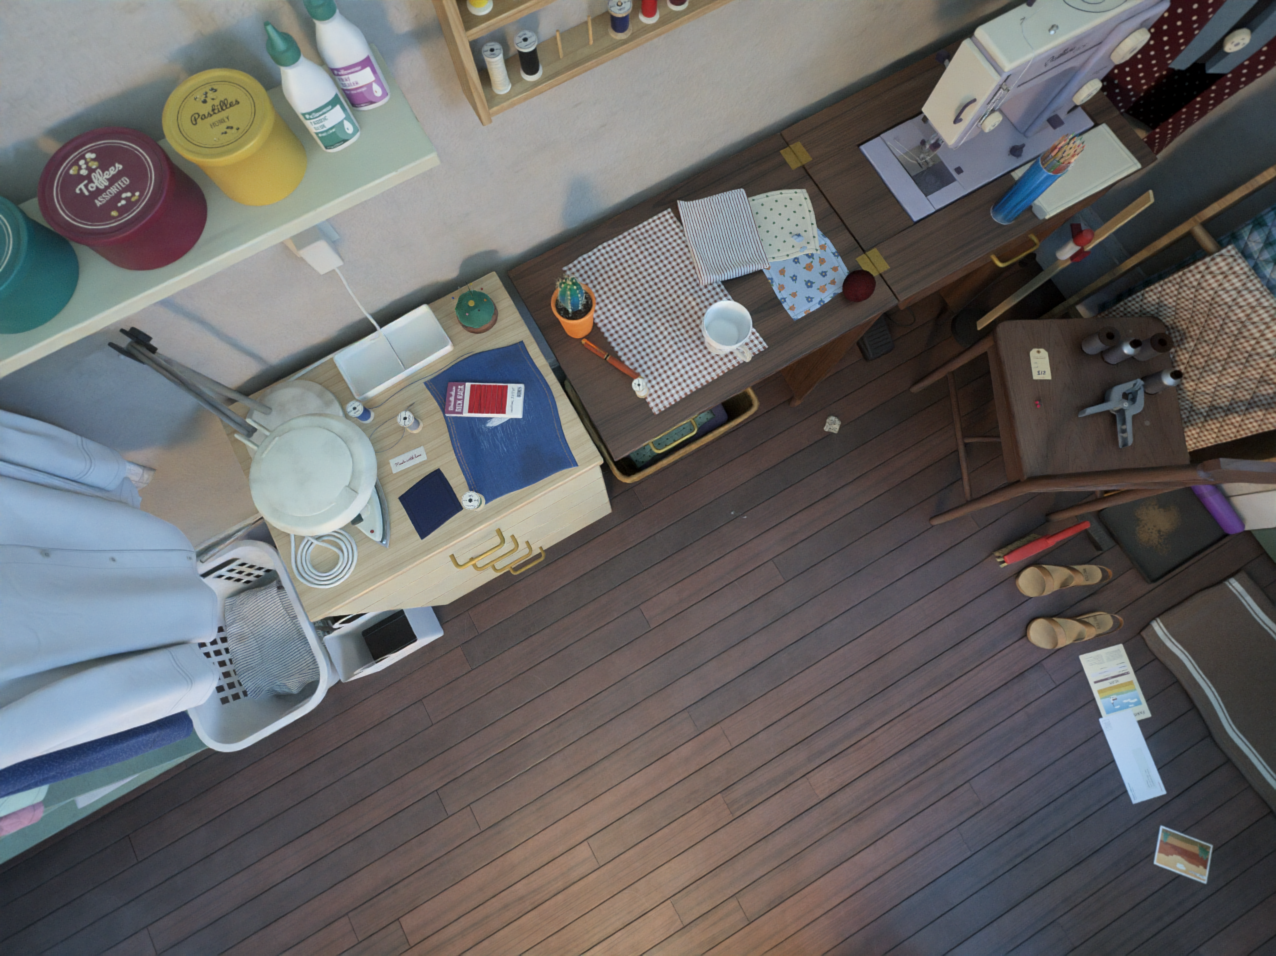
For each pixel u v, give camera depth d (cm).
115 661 71.3
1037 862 159.4
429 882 159.0
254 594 165.4
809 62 106.4
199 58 57.6
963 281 170.8
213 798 163.2
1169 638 169.5
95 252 59.5
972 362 186.9
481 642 171.0
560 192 103.0
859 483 179.6
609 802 162.7
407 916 157.5
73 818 153.4
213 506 139.3
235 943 156.4
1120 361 138.2
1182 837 160.4
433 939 156.4
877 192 113.3
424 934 156.6
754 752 165.0
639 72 87.9
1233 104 131.8
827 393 185.1
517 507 100.0
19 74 51.7
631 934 156.4
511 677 169.1
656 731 166.2
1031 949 155.4
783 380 186.0
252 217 60.2
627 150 102.2
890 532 176.7
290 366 107.4
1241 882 158.3
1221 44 109.9
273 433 64.6
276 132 56.3
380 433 102.4
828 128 116.1
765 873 159.1
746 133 115.9
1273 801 161.1
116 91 56.5
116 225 54.1
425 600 139.2
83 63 53.3
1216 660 168.5
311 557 98.3
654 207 113.0
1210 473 93.4
